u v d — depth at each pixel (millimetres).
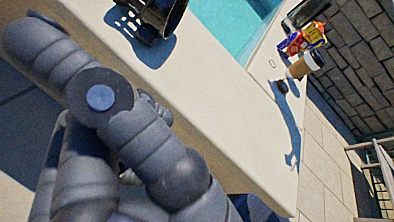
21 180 507
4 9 377
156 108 96
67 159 50
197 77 336
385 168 1640
